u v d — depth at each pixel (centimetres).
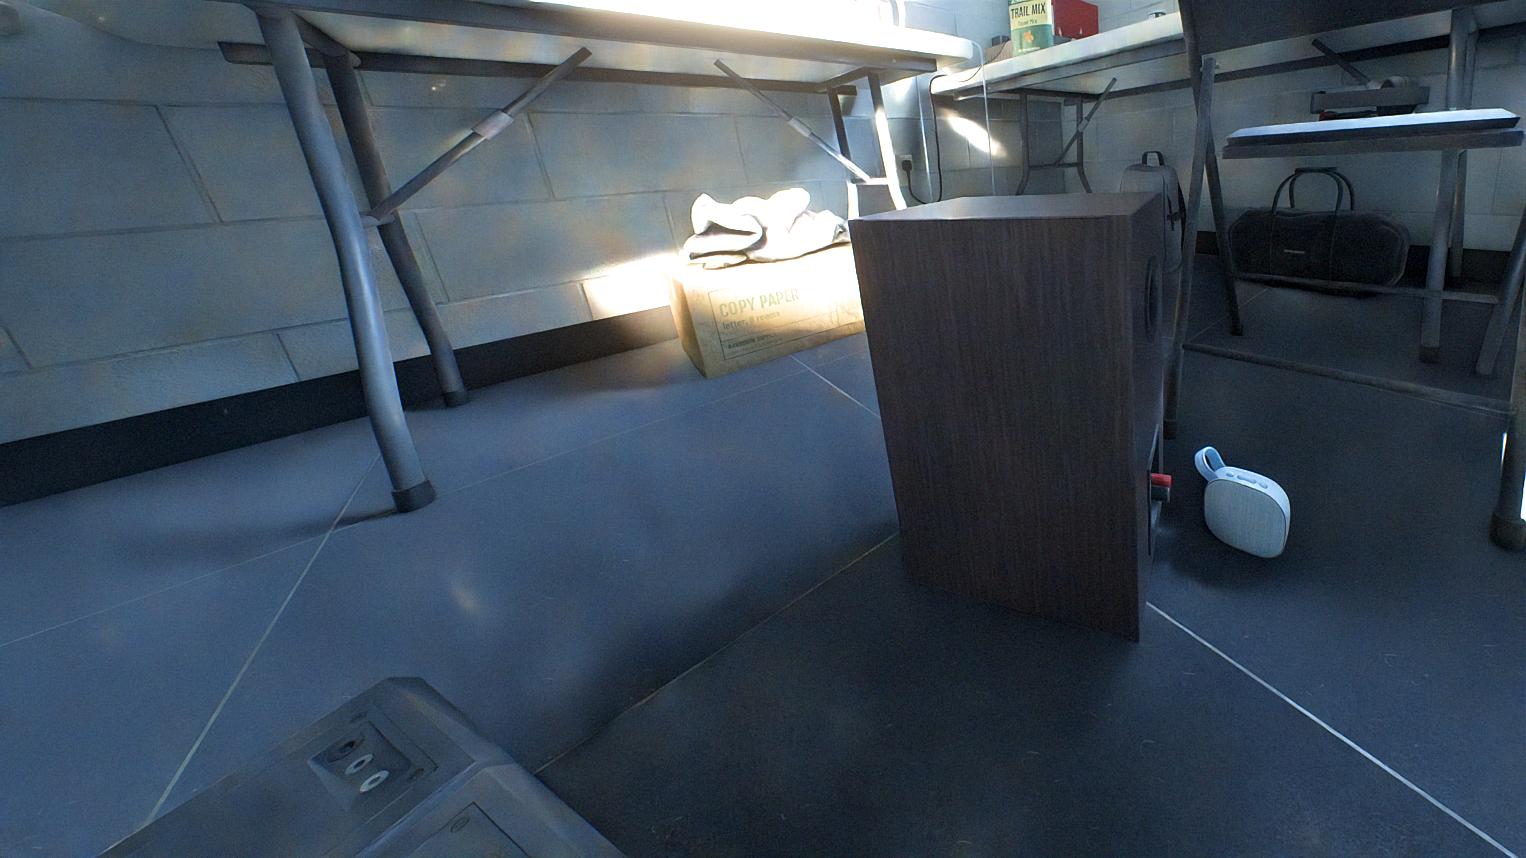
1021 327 38.0
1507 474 50.3
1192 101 186.2
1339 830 30.2
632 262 122.4
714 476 69.6
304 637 47.8
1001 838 30.7
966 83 158.8
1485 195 133.9
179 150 78.8
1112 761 34.3
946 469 44.5
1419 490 58.7
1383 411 76.1
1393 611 43.9
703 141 130.2
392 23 71.5
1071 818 31.5
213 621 50.2
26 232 71.3
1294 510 56.7
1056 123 231.2
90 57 73.0
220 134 81.1
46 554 61.7
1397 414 75.1
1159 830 30.7
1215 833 30.4
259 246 84.9
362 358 63.8
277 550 60.0
